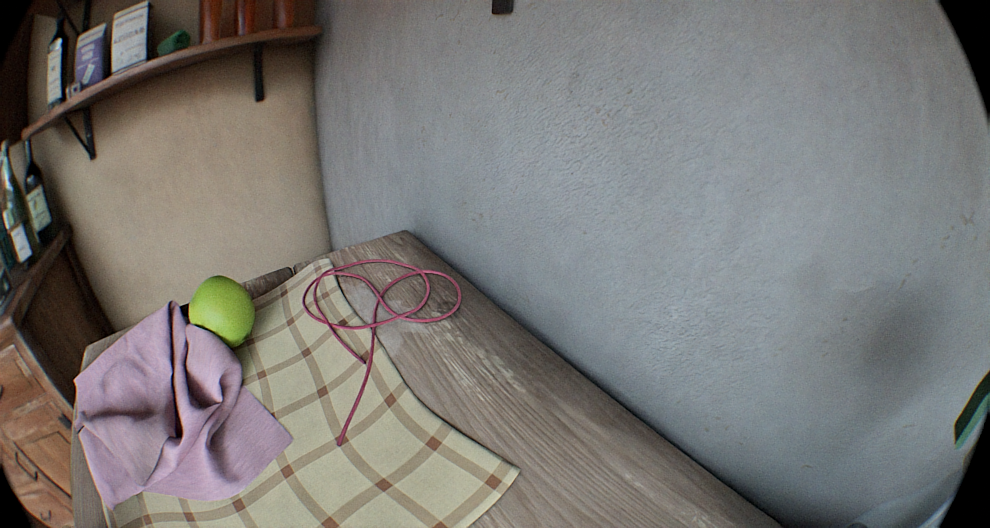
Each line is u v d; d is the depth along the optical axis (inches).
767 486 6.06
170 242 25.59
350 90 21.45
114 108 14.57
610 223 9.05
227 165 27.40
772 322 5.85
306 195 35.75
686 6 5.04
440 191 15.63
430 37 12.49
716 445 7.64
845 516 3.19
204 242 28.85
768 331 5.97
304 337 11.15
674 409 8.78
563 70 8.44
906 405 2.30
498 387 10.41
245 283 13.31
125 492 3.61
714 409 7.59
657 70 6.38
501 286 14.13
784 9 3.27
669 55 5.97
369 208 24.44
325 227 39.46
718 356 7.27
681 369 8.33
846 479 3.62
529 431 9.08
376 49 16.62
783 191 4.99
